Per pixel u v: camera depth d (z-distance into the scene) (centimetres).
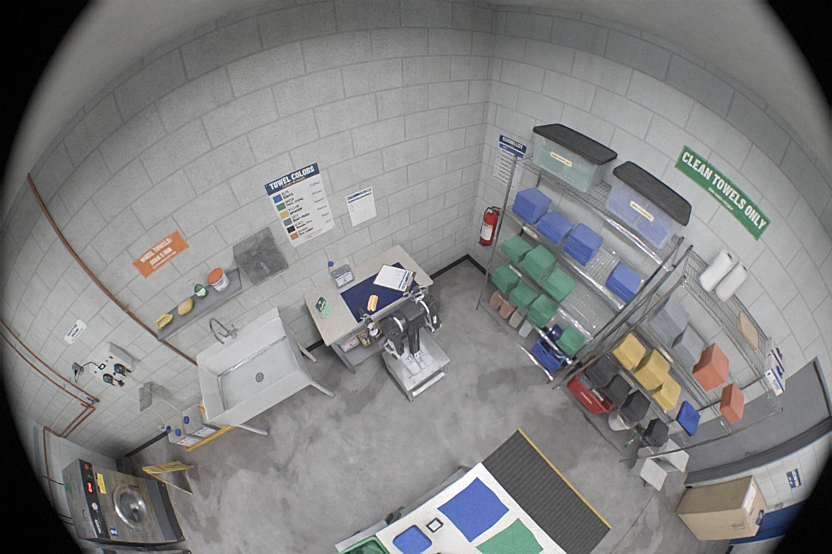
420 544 91.9
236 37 63.9
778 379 39.5
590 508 153.2
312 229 172.5
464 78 158.3
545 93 143.6
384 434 212.6
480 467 125.0
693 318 118.4
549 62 125.5
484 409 227.2
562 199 182.4
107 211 62.2
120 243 76.9
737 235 74.3
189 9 26.5
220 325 157.5
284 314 205.6
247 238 141.3
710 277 82.0
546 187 189.7
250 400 147.1
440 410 227.7
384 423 219.2
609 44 86.0
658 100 84.0
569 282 184.1
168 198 90.5
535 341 270.8
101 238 64.5
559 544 135.4
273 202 140.0
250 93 89.7
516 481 181.6
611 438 195.3
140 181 72.2
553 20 101.0
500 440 207.7
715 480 96.1
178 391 162.4
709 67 45.0
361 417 221.9
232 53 68.7
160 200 87.2
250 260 140.7
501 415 222.8
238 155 107.3
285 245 166.0
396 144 168.9
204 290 130.4
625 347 147.6
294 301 204.4
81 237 51.5
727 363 82.1
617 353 151.2
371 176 175.1
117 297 86.7
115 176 58.2
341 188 166.5
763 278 62.3
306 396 231.3
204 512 130.7
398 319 151.6
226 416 139.4
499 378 246.3
